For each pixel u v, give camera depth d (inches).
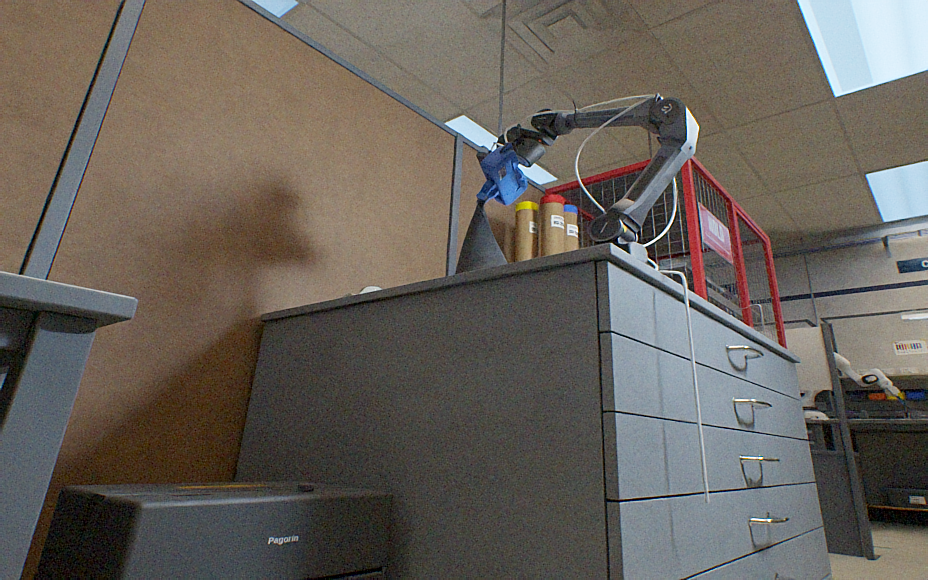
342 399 42.33
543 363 32.21
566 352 31.49
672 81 131.33
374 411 39.72
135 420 43.71
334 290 60.98
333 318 46.39
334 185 64.14
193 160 51.87
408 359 39.26
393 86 137.15
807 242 218.71
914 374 176.46
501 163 45.01
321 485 35.38
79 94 45.64
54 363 21.18
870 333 196.33
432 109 145.94
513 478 31.02
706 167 169.94
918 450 178.34
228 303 51.50
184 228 49.87
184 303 48.48
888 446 183.31
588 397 29.77
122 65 48.91
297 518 28.11
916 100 134.77
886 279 198.52
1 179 40.47
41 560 27.32
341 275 62.15
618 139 156.47
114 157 46.66
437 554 32.53
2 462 19.45
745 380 48.00
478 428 33.59
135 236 46.59
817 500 58.23
